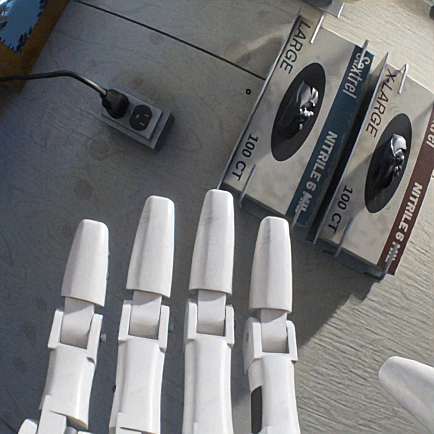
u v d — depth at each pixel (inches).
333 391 20.82
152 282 4.48
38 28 22.21
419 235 21.14
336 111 19.03
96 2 23.88
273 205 18.92
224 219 5.08
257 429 3.67
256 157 19.16
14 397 22.25
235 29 22.92
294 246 21.69
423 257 21.01
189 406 3.71
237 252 21.90
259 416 3.77
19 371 22.36
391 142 18.11
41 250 22.81
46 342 22.35
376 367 20.72
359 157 18.77
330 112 19.05
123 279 22.27
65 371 3.53
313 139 19.01
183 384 21.54
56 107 23.45
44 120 23.46
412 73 21.89
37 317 22.52
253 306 4.74
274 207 18.91
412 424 20.14
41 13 21.64
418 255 21.05
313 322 21.27
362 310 21.09
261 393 3.96
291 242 21.72
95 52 23.52
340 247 18.17
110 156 22.88
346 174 18.76
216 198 5.18
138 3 23.59
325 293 21.35
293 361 4.35
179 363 21.66
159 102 22.90
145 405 3.52
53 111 23.45
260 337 4.46
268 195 18.98
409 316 20.80
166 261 4.65
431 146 18.50
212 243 4.90
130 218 22.51
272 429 3.60
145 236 4.69
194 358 4.11
